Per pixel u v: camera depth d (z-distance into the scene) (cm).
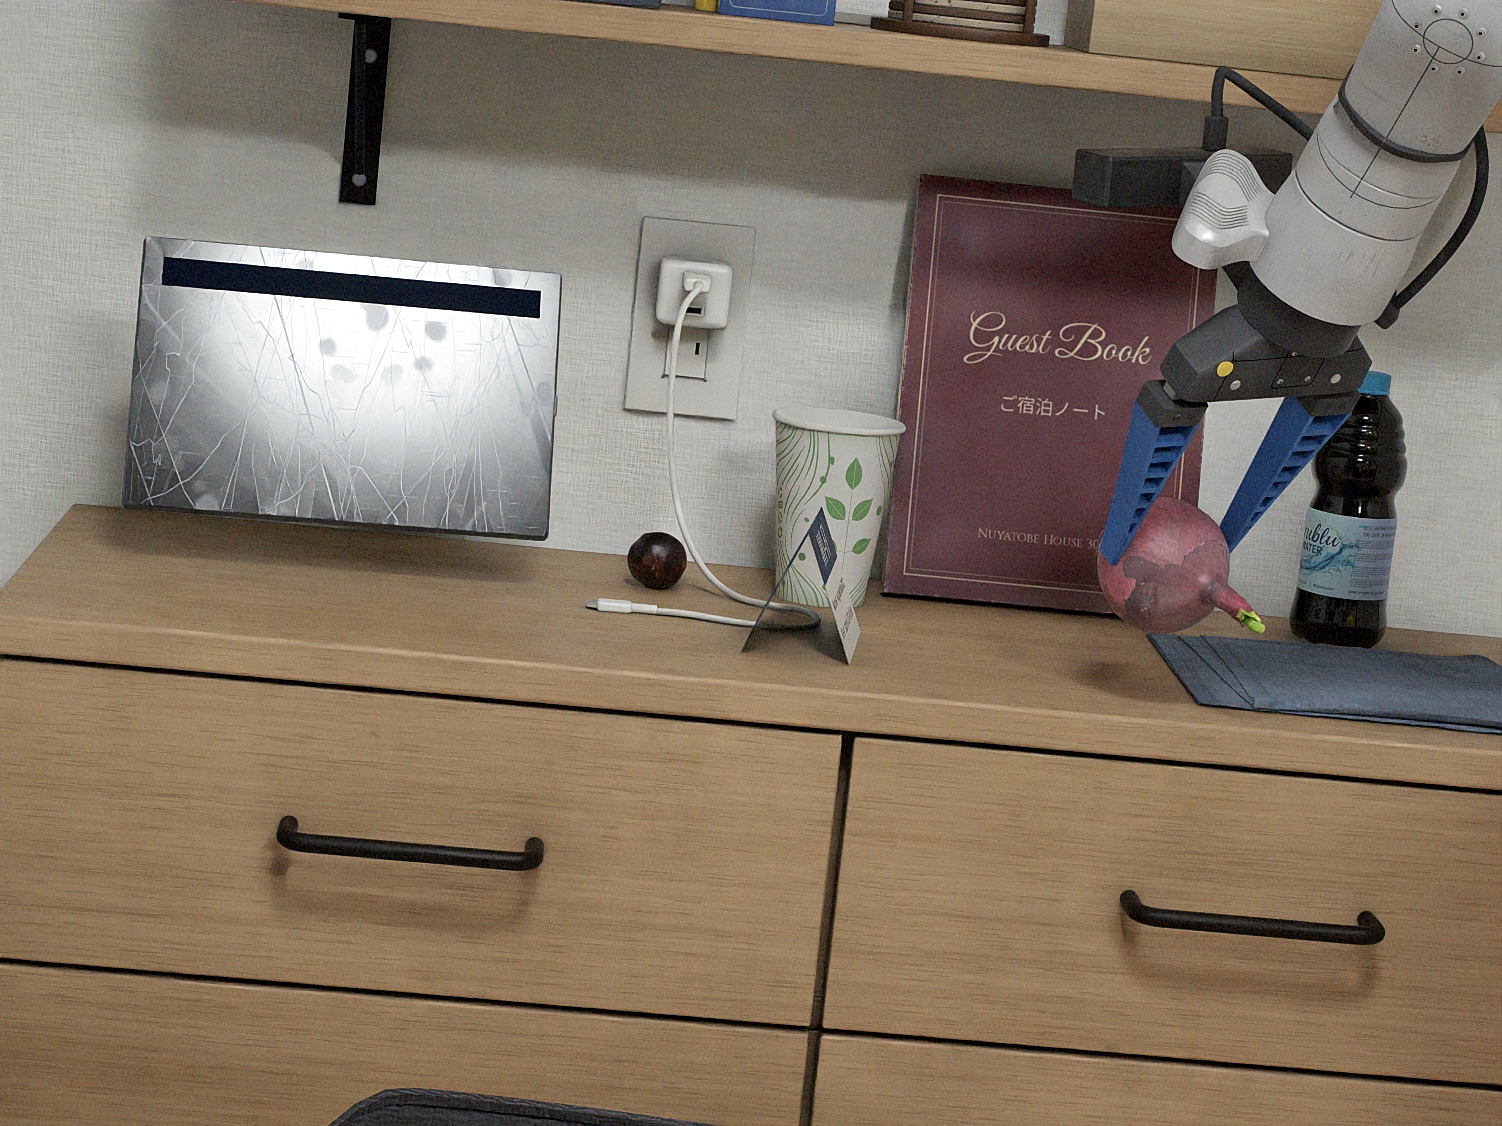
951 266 214.2
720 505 219.1
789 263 216.6
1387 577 212.2
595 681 183.8
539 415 202.5
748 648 193.0
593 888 186.2
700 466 218.6
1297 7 198.8
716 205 215.7
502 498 201.0
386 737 184.1
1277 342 173.9
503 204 215.0
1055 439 213.8
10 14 211.4
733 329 216.5
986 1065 189.1
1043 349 214.2
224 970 185.9
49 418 215.9
